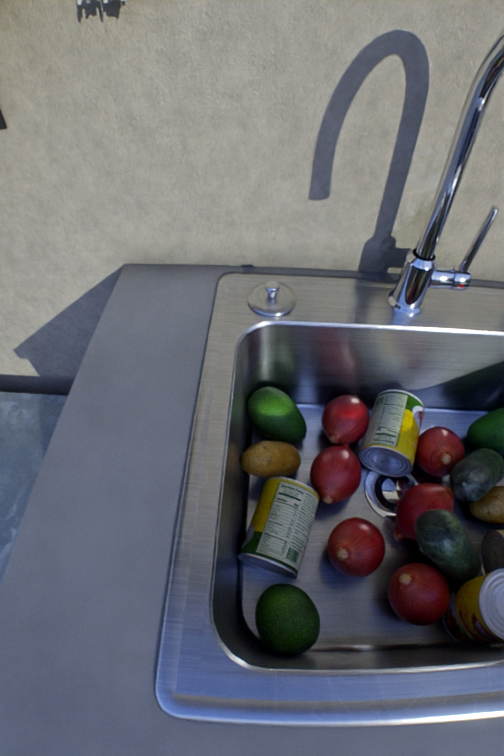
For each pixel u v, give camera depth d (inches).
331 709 9.60
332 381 22.62
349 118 15.75
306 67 14.22
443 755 8.84
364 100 15.10
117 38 13.36
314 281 21.41
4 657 10.12
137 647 10.65
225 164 17.70
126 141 16.82
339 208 19.29
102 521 13.11
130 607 11.38
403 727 9.34
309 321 19.46
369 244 20.91
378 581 17.85
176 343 18.51
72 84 14.70
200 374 17.35
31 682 9.77
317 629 14.07
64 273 23.21
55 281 23.73
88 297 24.80
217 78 14.67
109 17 12.74
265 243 21.19
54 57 13.78
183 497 13.65
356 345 20.36
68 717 9.29
